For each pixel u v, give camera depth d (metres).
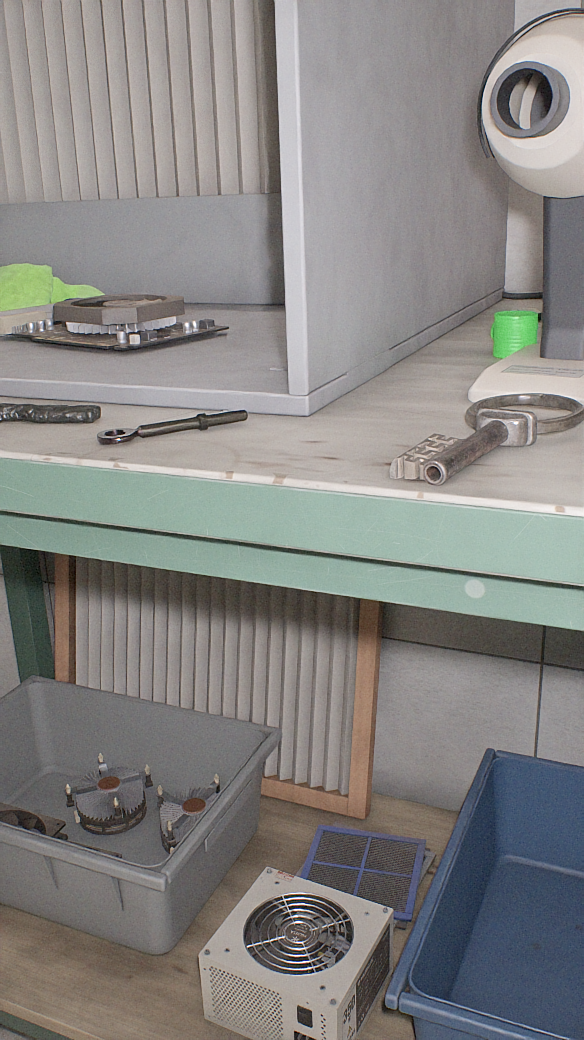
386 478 0.383
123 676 1.354
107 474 0.422
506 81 0.418
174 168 0.878
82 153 0.902
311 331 0.477
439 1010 0.766
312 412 0.491
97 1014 0.939
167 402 0.519
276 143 0.826
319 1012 0.845
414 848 1.145
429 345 0.684
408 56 0.573
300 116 0.437
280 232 0.826
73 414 0.491
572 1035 0.890
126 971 0.991
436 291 0.690
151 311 0.653
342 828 1.184
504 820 1.120
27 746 1.307
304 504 0.386
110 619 1.348
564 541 0.345
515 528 0.352
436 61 0.629
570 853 1.098
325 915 0.956
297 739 1.239
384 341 0.589
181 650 1.298
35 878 1.035
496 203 0.849
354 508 0.377
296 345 0.476
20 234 0.939
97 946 1.026
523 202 0.967
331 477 0.387
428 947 0.853
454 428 0.455
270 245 0.834
